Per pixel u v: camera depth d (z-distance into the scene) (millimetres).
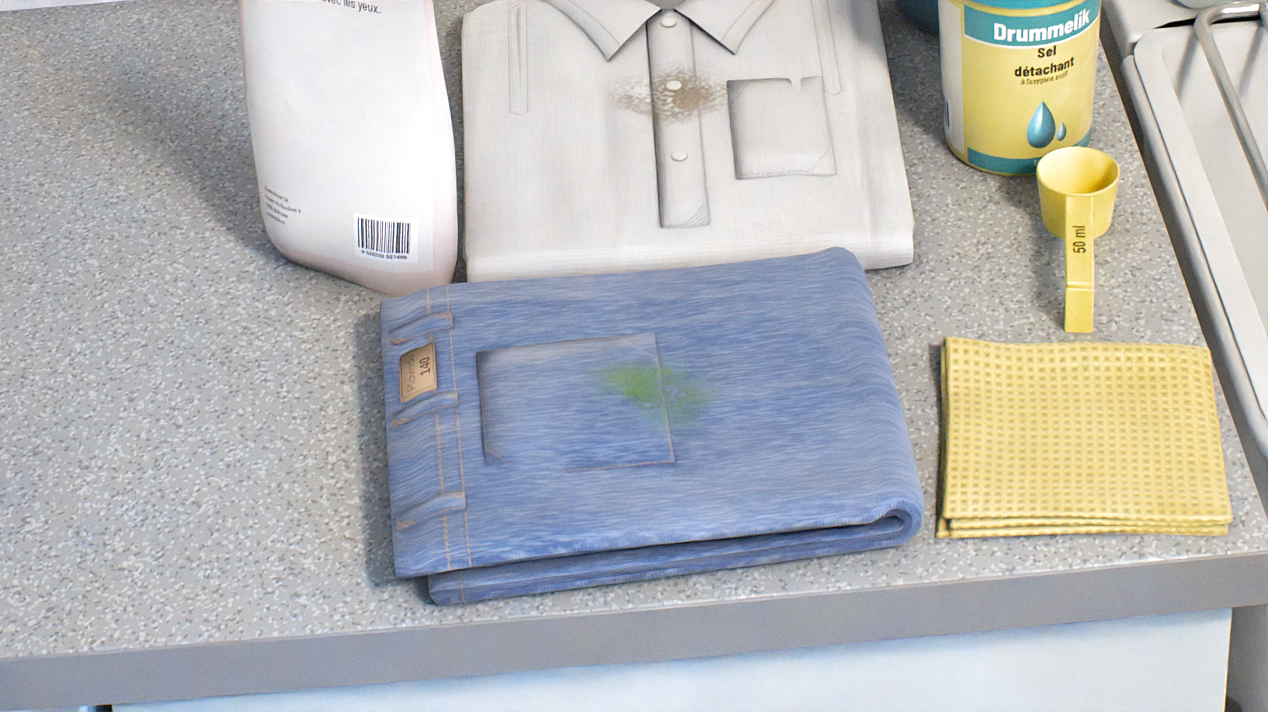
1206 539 1533
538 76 1892
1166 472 1569
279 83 1719
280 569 1558
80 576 1562
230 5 2035
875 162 1796
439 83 1677
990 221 1776
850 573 1529
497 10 1963
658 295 1677
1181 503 1545
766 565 1539
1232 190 2026
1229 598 1536
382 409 1664
